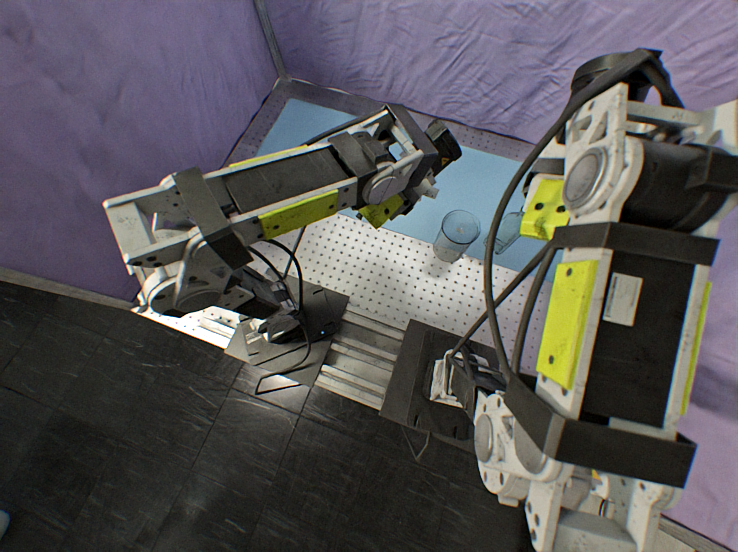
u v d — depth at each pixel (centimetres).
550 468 16.7
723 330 52.0
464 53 73.4
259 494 130.3
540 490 18.0
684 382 16.6
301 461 134.7
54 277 54.8
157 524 126.7
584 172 18.8
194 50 66.4
